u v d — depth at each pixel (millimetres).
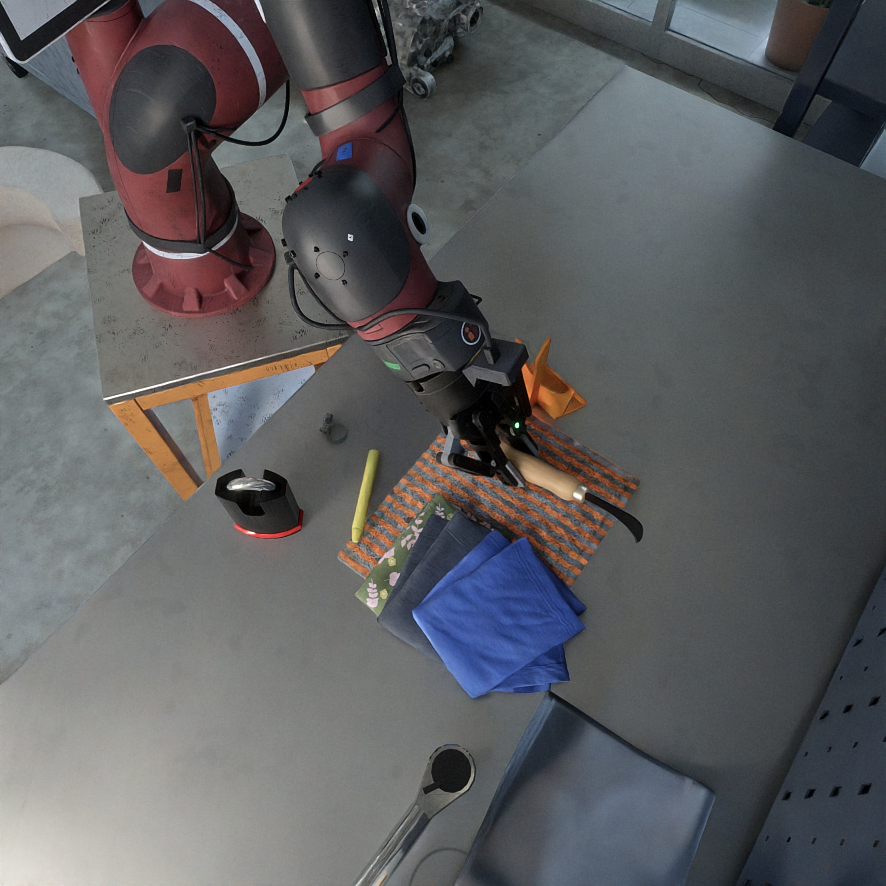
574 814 601
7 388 1864
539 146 2322
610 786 611
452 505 728
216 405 1471
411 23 2255
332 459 765
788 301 872
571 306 866
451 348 582
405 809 606
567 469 756
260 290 1039
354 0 561
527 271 892
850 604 693
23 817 601
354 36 573
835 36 1029
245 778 617
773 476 759
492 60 2534
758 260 904
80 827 598
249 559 711
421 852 591
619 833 594
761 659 668
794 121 1152
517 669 643
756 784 617
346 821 601
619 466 763
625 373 820
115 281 1047
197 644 671
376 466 753
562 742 627
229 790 612
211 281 1005
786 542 723
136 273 1042
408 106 2412
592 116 1034
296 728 636
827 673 662
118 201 1125
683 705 648
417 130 2354
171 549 715
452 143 2326
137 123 740
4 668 1526
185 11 723
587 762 620
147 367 975
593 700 649
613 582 702
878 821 434
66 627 677
